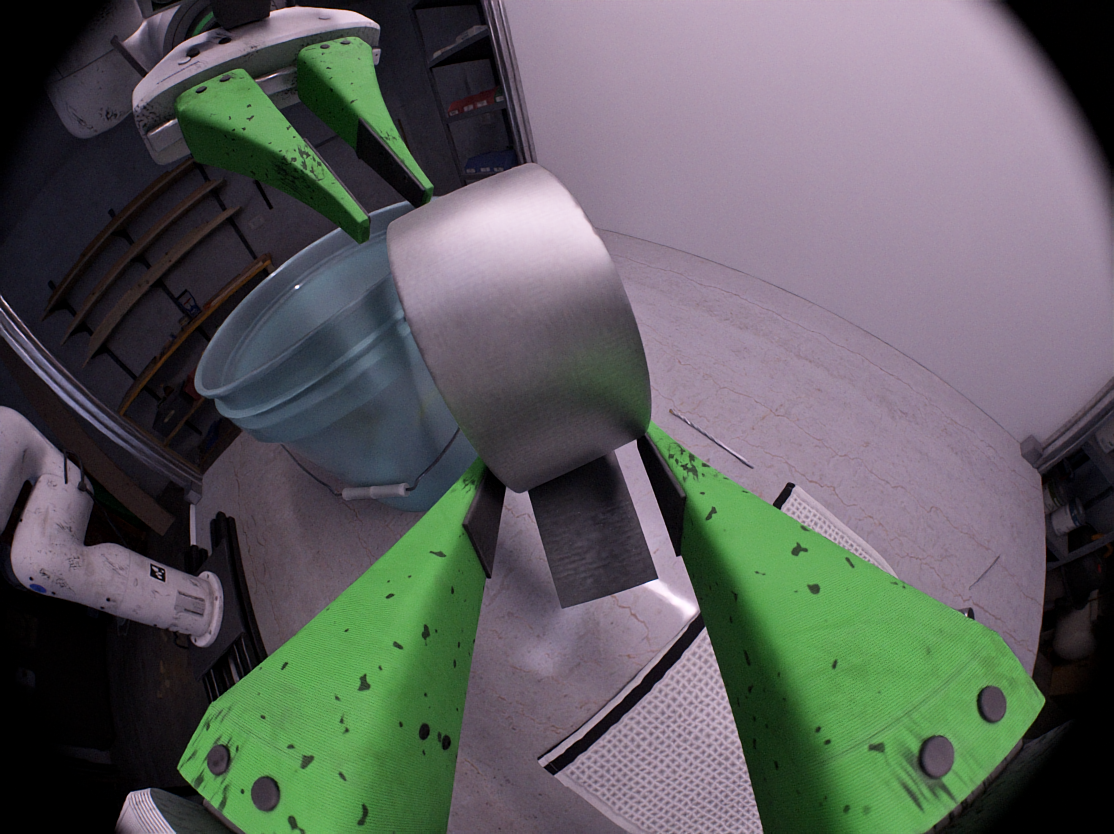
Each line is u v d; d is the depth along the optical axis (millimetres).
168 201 907
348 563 346
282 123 58
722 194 497
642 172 581
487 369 57
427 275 54
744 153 405
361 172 1908
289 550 364
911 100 138
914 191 225
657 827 130
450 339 55
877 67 141
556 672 251
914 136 172
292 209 1679
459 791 173
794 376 410
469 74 1225
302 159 64
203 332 1540
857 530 264
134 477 1300
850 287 418
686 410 409
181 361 1474
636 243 711
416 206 97
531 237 55
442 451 285
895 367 379
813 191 363
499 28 423
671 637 255
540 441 68
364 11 994
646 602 281
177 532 1280
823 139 288
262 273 1753
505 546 341
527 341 57
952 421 291
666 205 605
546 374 60
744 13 204
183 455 1698
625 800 155
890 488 277
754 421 380
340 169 1772
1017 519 156
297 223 1770
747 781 136
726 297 541
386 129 80
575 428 69
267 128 55
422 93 1538
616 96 470
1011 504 173
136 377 1165
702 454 368
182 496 1483
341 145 1657
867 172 269
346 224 80
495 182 62
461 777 184
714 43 277
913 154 191
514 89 562
